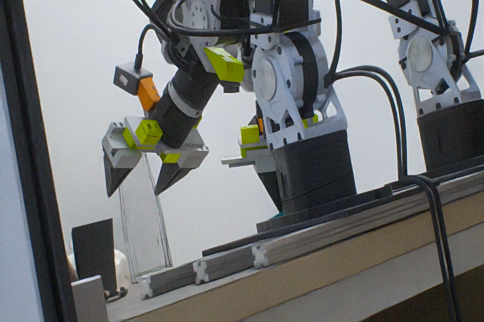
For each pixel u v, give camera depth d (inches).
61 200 89.31
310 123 66.33
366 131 106.78
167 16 65.19
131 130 71.21
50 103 89.92
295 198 62.85
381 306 60.35
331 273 56.80
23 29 44.30
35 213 43.41
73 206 90.14
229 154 105.11
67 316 43.84
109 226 76.67
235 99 106.91
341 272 57.43
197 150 74.95
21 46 44.10
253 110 108.66
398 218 62.95
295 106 62.98
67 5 92.80
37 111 44.22
